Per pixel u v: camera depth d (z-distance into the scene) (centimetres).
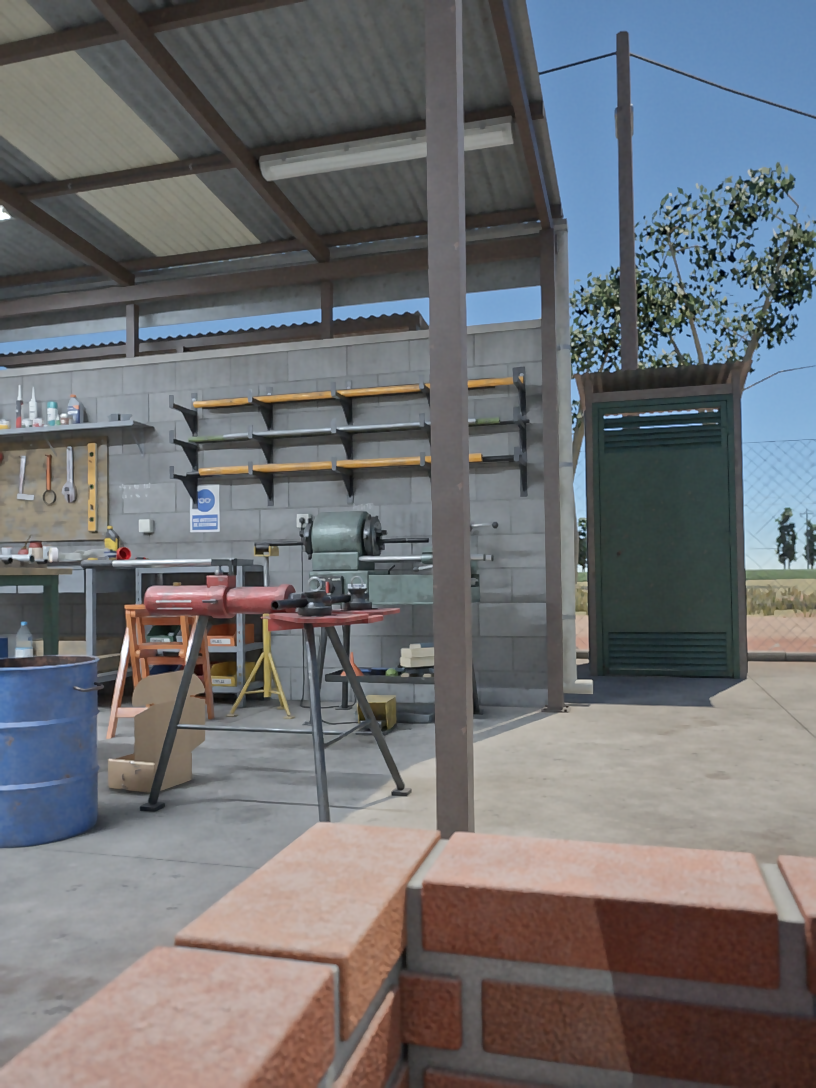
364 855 67.1
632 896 57.8
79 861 225.0
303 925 53.9
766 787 291.3
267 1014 42.8
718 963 55.9
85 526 551.5
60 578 479.1
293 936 52.3
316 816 263.8
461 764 199.9
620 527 606.1
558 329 485.9
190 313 552.0
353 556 433.9
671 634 596.5
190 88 352.8
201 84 366.3
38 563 309.6
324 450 509.1
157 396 541.3
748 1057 55.4
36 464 563.0
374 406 501.4
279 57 350.7
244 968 47.8
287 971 47.4
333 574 432.2
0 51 340.8
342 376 507.0
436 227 204.6
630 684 560.0
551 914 59.0
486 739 381.9
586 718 432.9
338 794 289.9
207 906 193.0
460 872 62.9
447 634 201.5
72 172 439.6
